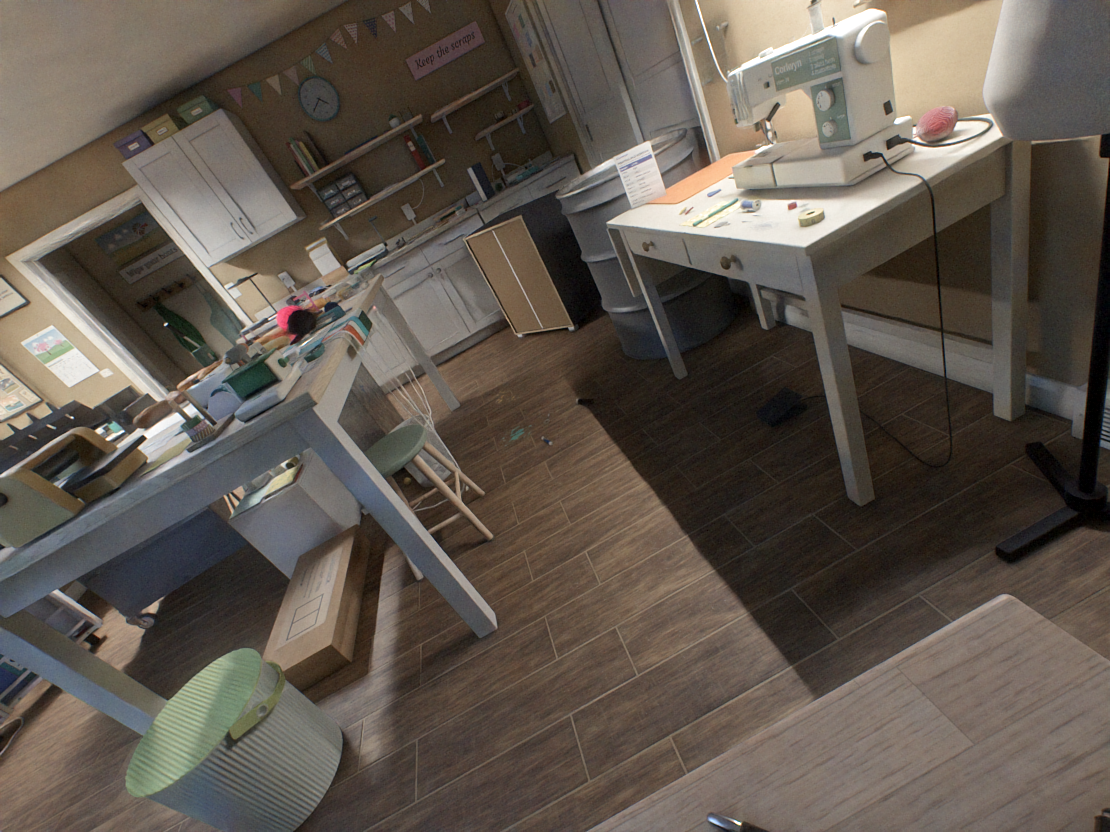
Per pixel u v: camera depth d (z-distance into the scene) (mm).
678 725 1032
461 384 3377
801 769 244
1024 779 208
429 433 2294
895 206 896
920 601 1016
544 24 2912
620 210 2019
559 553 1608
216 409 1194
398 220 4011
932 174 890
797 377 1791
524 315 3420
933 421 1365
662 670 1141
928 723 236
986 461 1199
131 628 2601
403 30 3529
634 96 2473
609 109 2709
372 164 3812
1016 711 226
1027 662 238
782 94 1084
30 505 992
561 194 2153
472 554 1808
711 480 1567
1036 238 1064
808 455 1469
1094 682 222
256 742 1152
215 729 1120
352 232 3967
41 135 2964
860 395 1575
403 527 1244
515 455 2255
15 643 1126
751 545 1305
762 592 1186
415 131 3792
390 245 4037
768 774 248
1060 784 202
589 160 3315
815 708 261
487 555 1765
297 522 2145
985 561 1021
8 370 3726
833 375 1059
